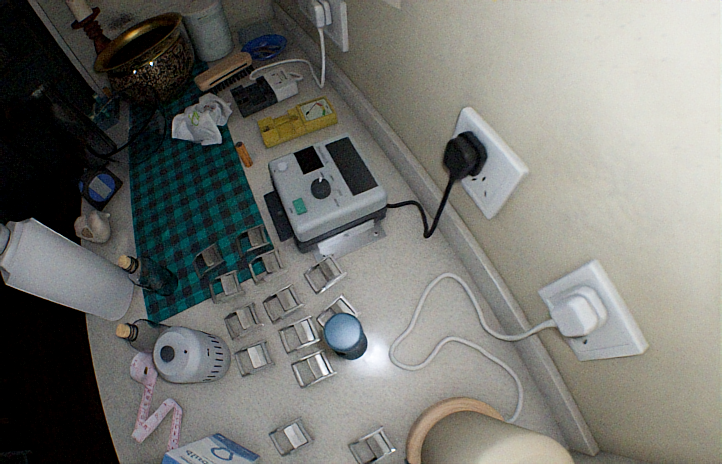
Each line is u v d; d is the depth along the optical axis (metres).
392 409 0.316
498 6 0.161
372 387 0.328
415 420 0.305
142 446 0.292
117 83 0.443
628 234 0.150
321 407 0.320
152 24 0.489
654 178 0.119
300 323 0.350
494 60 0.194
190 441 0.299
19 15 0.772
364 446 0.299
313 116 0.476
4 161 1.315
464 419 0.243
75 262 0.274
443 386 0.324
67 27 0.413
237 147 0.422
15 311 1.218
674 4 0.066
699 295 0.108
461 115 0.253
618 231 0.157
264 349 0.338
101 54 0.440
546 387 0.291
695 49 0.068
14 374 1.051
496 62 0.193
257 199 0.439
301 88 0.543
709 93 0.072
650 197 0.126
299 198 0.350
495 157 0.240
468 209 0.335
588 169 0.163
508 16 0.159
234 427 0.309
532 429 0.292
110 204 0.453
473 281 0.375
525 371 0.323
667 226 0.120
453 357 0.338
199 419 0.312
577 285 0.204
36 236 0.220
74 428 0.967
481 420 0.224
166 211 0.437
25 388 1.025
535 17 0.141
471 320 0.355
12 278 0.193
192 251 0.406
